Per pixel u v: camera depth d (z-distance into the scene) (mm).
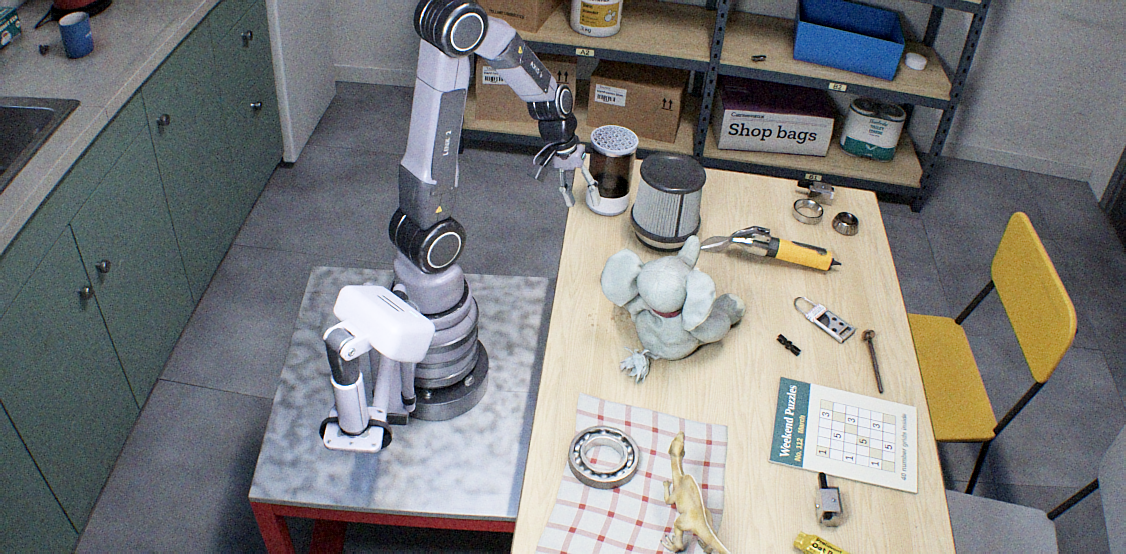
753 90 3175
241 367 2432
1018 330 1787
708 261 1748
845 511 1317
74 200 1748
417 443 1526
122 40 1992
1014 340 2676
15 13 1986
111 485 2092
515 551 1246
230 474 2159
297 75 2990
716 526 1291
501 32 1241
